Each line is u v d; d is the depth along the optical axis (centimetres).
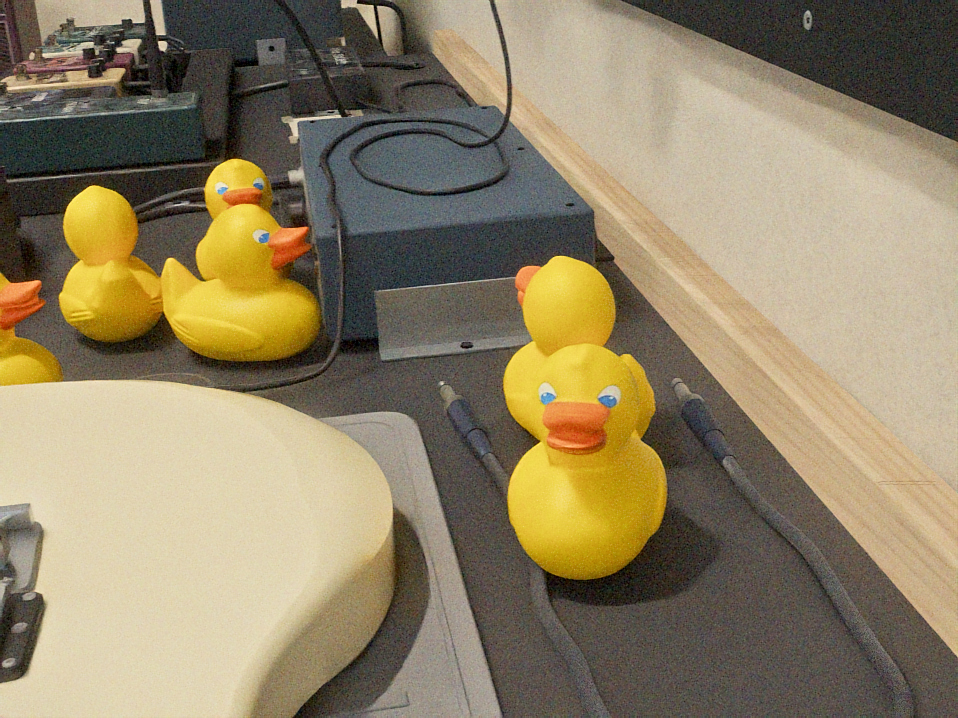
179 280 72.5
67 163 104.1
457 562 51.2
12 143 102.7
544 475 48.9
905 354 53.0
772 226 66.1
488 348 72.9
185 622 40.2
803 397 58.0
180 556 44.0
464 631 46.7
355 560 44.1
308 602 41.2
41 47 143.6
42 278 89.3
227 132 132.0
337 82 138.4
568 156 102.8
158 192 105.8
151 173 105.1
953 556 45.1
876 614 47.2
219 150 109.1
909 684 43.3
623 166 94.1
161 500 47.8
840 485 53.7
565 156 102.9
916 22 45.3
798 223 62.7
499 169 82.0
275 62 180.8
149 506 47.4
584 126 104.9
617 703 43.1
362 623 44.6
